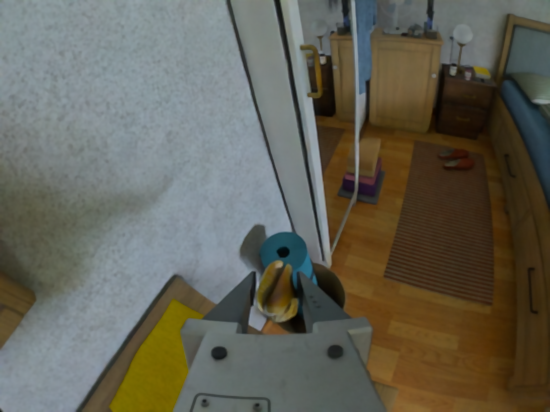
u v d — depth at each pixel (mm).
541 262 607
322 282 948
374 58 1557
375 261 1100
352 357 66
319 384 54
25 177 171
